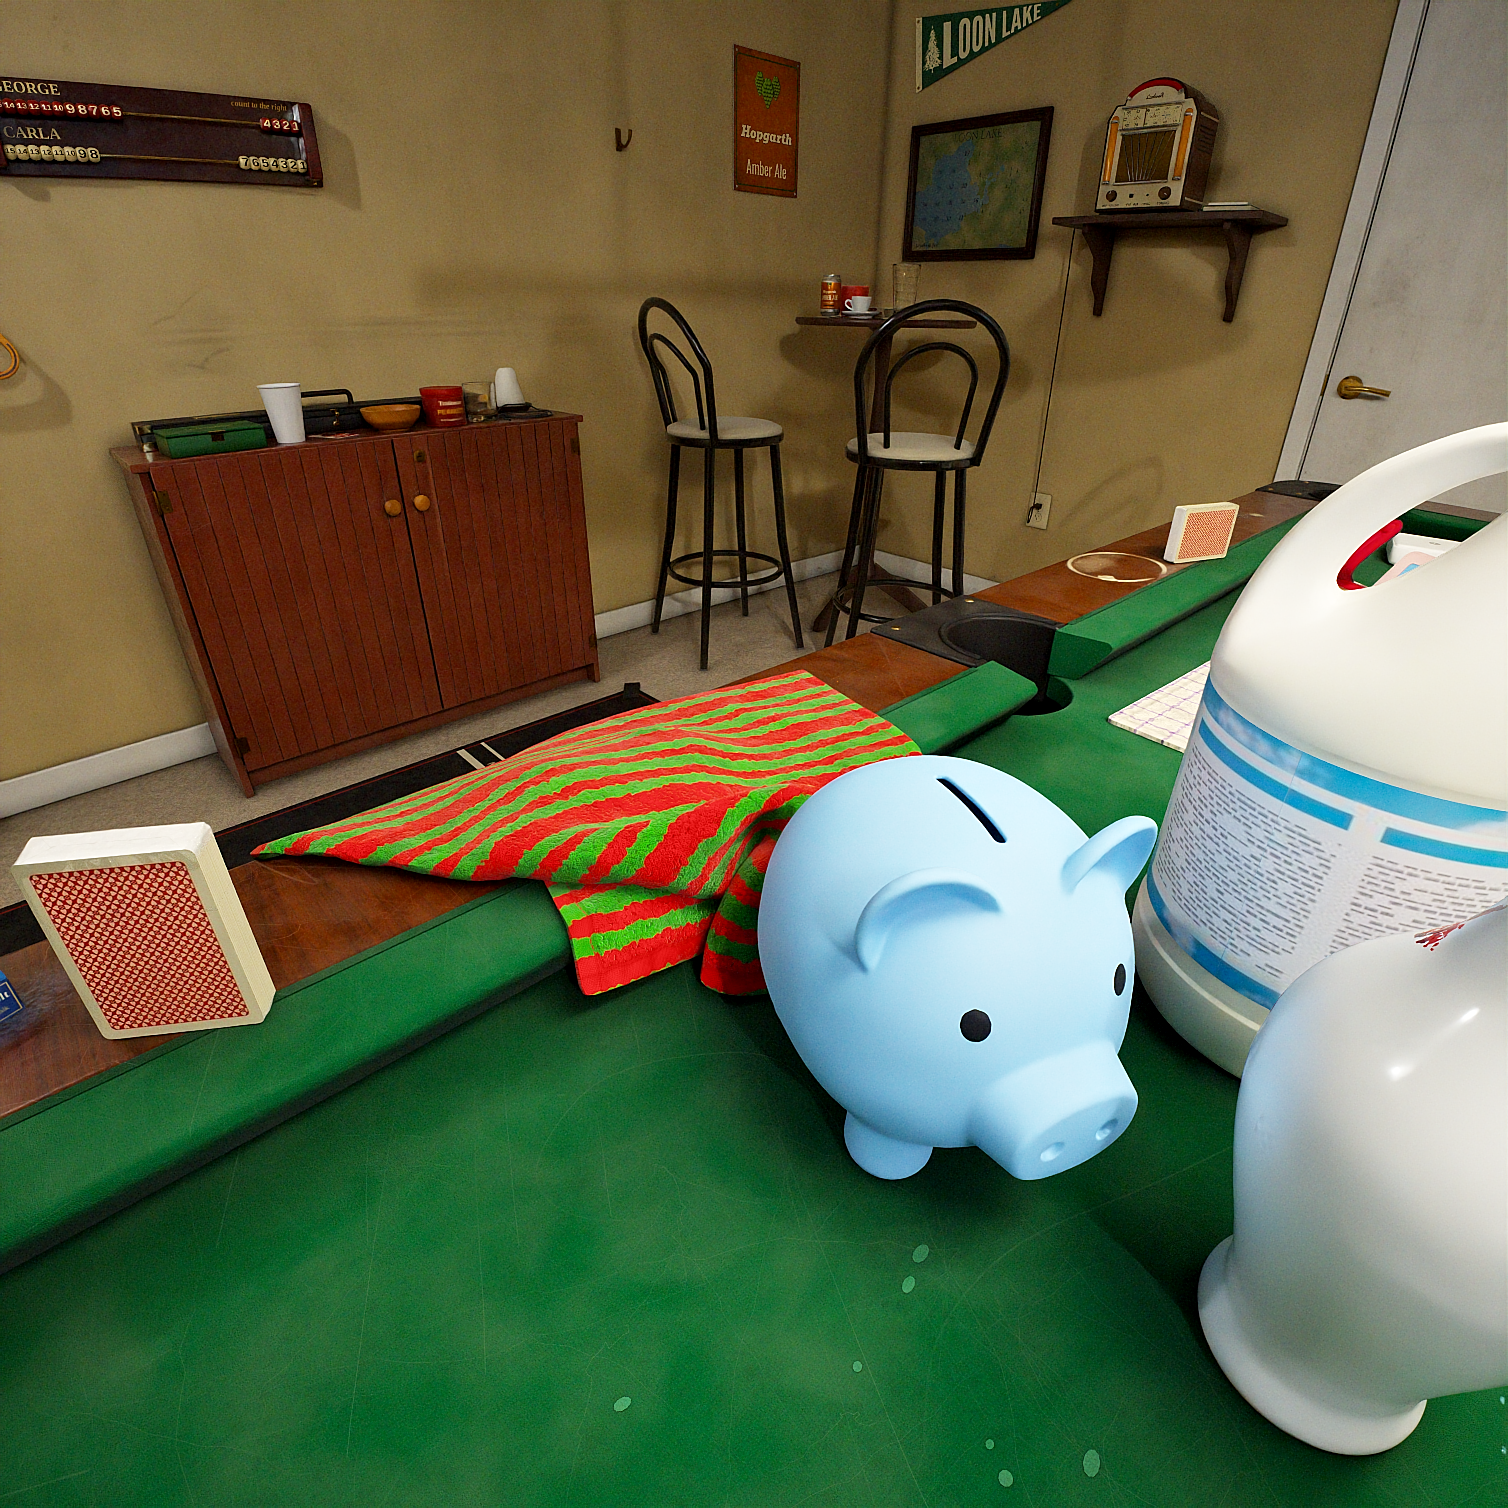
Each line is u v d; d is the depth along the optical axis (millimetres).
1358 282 2075
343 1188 303
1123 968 271
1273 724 288
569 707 2389
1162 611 778
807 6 2505
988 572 3239
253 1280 271
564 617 2353
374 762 2095
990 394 2975
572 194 2240
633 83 2233
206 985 305
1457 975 178
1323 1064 192
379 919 376
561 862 378
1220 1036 337
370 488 1854
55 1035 310
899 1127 275
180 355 1772
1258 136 2118
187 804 1908
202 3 1559
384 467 1858
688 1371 251
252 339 1857
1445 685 246
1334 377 2190
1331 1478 222
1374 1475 222
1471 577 255
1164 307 2447
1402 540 1105
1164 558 931
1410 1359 184
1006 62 2526
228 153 1679
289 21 1668
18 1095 285
